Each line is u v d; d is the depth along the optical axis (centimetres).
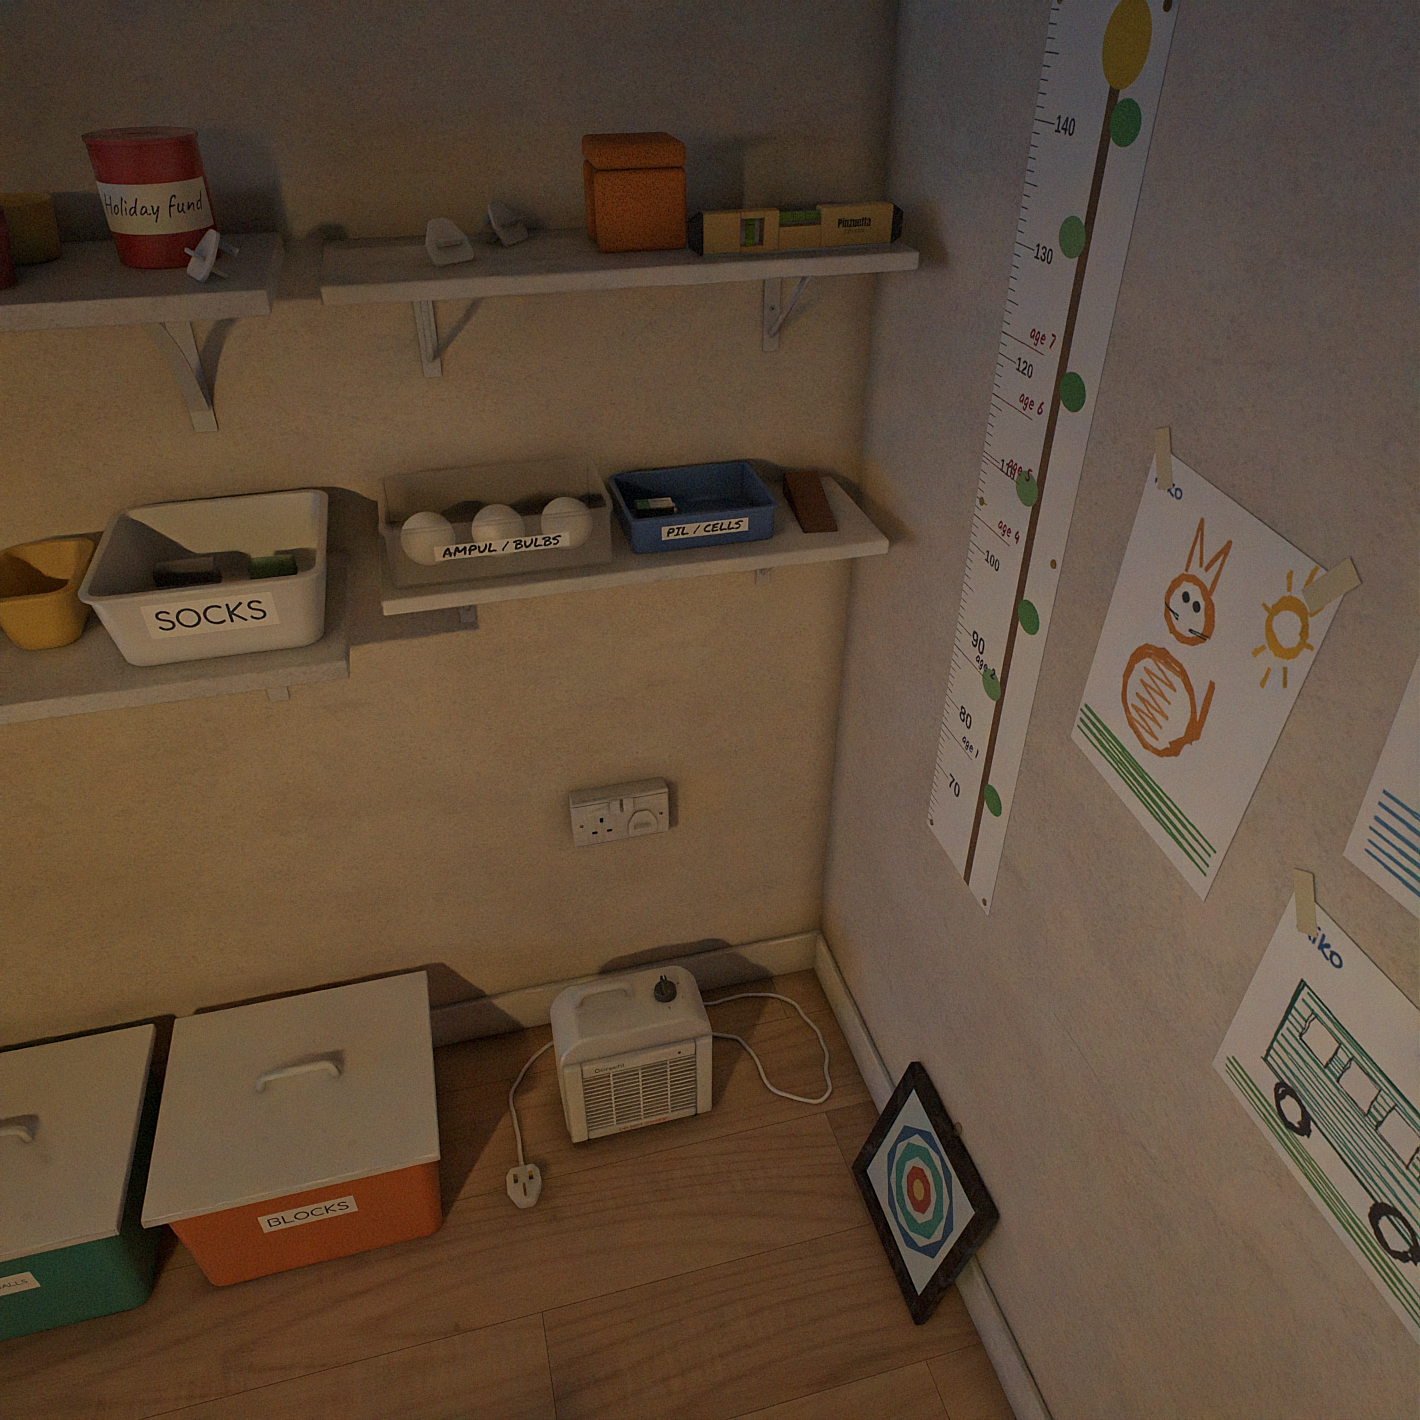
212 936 158.7
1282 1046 80.4
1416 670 64.3
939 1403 138.3
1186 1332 98.6
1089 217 88.3
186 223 96.5
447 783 154.7
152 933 155.6
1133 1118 102.0
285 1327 145.5
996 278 103.6
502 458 130.4
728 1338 144.6
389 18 103.6
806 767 171.1
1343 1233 77.1
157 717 137.2
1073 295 91.9
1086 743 100.1
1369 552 66.4
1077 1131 112.8
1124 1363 110.4
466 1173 164.0
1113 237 85.7
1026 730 110.7
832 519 130.6
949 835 133.0
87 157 103.4
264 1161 141.0
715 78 113.8
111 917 152.2
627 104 113.0
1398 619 65.1
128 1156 141.6
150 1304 147.9
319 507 120.2
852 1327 145.9
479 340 122.1
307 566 126.7
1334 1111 76.2
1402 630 64.9
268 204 109.4
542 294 121.2
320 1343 143.9
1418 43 58.5
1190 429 80.4
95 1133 144.2
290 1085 150.5
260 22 101.2
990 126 100.8
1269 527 74.1
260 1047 155.6
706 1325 146.0
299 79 104.4
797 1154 166.8
